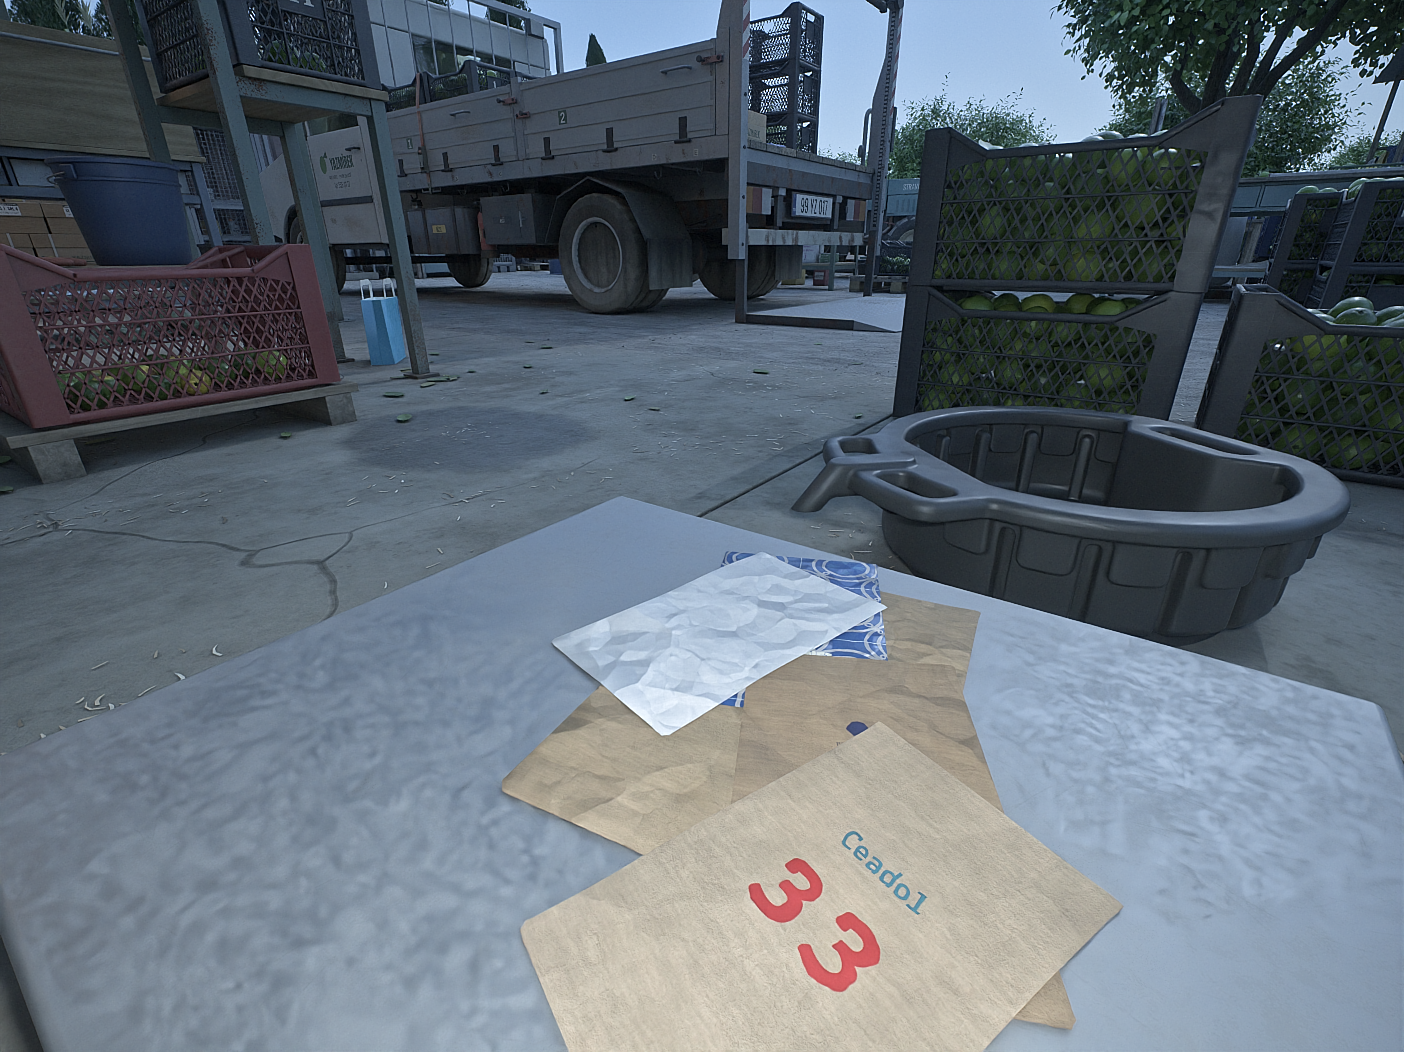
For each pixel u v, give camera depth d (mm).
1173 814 301
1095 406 1334
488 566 542
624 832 290
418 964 240
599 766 329
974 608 474
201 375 1281
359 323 3663
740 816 295
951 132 1259
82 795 315
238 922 255
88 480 1147
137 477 1160
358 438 1395
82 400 1169
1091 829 293
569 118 3699
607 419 1538
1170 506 768
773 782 315
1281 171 11930
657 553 563
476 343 2831
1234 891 265
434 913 258
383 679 400
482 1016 223
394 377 2053
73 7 11207
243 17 1516
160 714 371
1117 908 256
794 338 2921
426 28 4966
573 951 241
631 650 422
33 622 705
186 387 1266
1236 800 308
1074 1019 219
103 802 311
